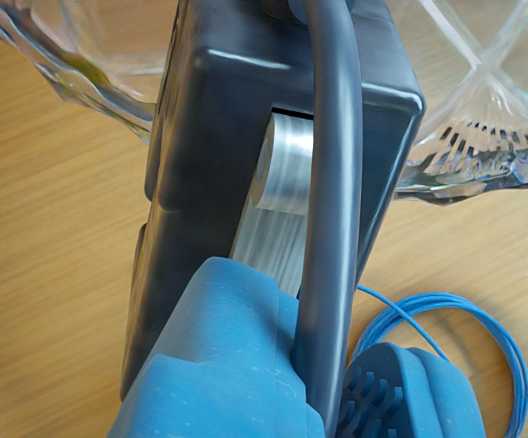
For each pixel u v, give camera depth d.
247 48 0.105
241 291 0.085
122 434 0.062
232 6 0.114
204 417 0.064
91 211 0.344
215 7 0.112
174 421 0.062
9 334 0.339
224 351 0.075
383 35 0.122
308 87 0.105
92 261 0.345
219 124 0.106
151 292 0.119
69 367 0.346
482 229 0.389
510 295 0.395
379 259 0.377
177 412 0.063
